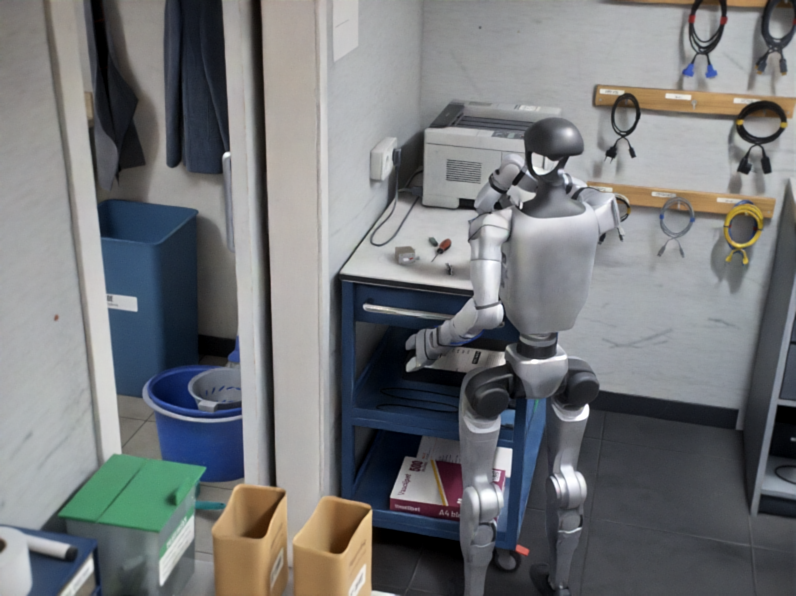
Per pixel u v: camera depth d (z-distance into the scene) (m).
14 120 1.331
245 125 2.468
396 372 3.143
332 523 1.585
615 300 3.674
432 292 2.727
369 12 2.813
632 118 3.413
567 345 3.784
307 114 2.477
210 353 4.131
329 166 2.628
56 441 1.521
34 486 1.481
